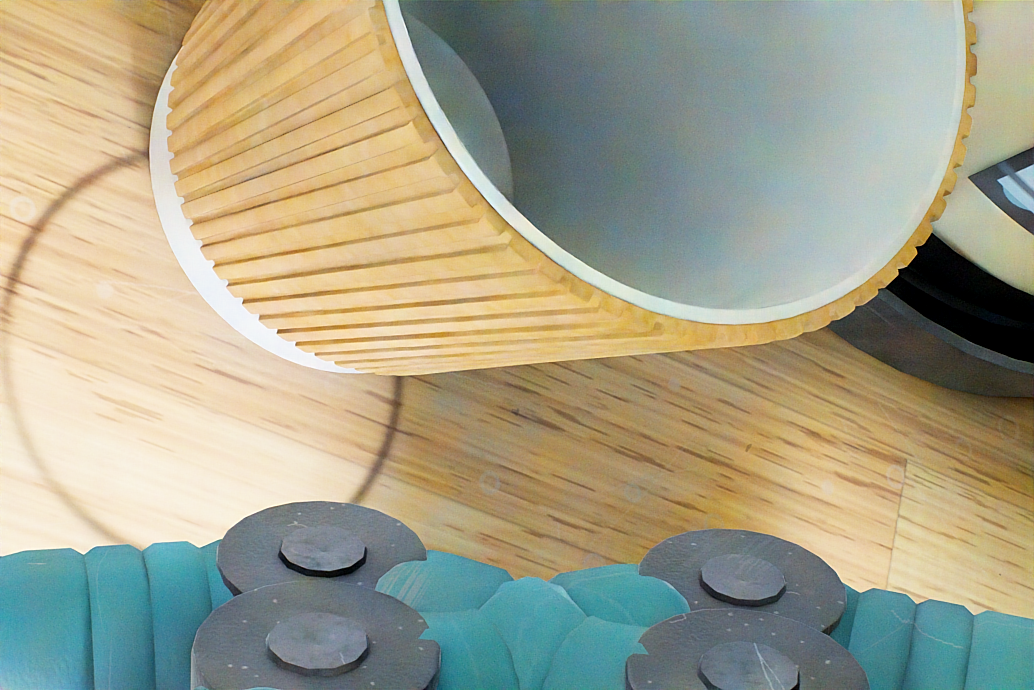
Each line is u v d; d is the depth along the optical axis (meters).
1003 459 0.470
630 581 0.170
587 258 0.388
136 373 0.375
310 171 0.314
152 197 0.382
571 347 0.320
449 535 0.399
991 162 0.406
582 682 0.159
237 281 0.365
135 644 0.163
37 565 0.167
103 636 0.163
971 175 0.409
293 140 0.315
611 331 0.299
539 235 0.287
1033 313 0.448
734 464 0.434
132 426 0.372
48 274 0.370
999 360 0.444
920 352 0.446
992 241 0.423
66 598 0.164
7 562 0.169
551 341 0.317
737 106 0.369
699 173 0.373
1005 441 0.471
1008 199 0.410
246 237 0.348
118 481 0.369
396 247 0.308
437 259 0.302
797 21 0.358
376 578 0.168
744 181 0.362
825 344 0.451
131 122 0.383
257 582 0.166
